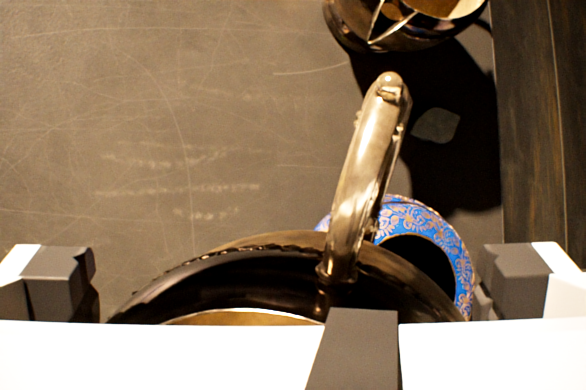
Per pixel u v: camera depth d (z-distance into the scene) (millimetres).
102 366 75
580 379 71
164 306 121
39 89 393
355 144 107
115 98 405
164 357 77
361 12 386
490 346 78
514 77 1587
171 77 416
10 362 74
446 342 79
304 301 115
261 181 426
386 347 74
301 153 435
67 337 80
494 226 471
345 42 445
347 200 106
